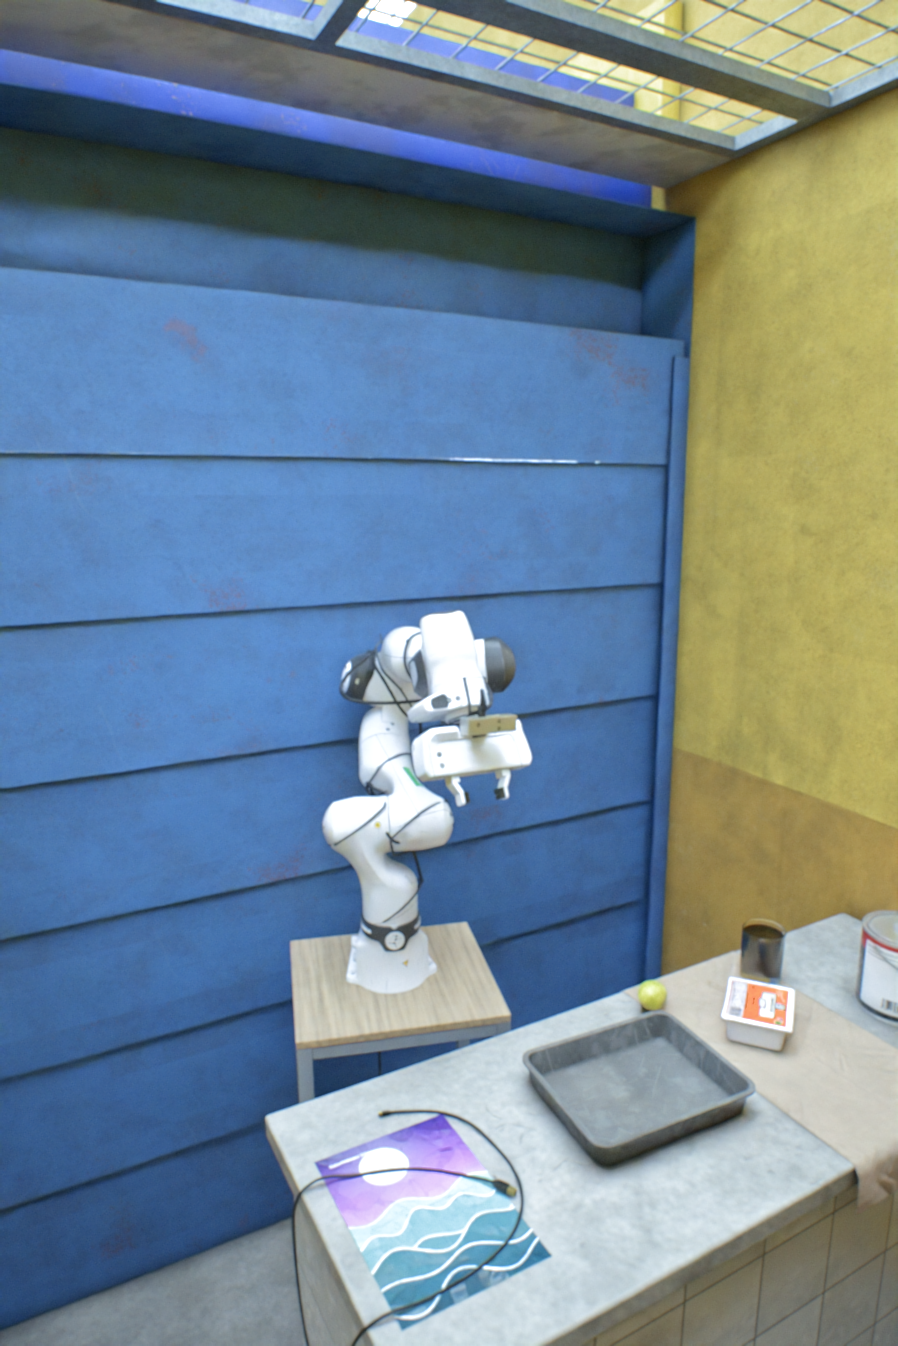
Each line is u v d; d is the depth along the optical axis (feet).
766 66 6.246
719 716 7.374
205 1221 6.688
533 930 7.752
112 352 5.144
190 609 5.669
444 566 6.529
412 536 6.356
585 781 7.660
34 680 5.311
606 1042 4.753
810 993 5.361
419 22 4.886
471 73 5.333
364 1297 3.305
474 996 5.527
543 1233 3.601
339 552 6.103
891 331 5.629
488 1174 3.925
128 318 5.153
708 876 7.685
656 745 8.003
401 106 5.711
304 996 5.533
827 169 5.907
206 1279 6.487
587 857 7.872
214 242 5.866
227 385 5.503
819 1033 4.948
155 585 5.535
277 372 5.641
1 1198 5.849
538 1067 4.574
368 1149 4.083
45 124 5.130
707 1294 3.731
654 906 8.189
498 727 4.326
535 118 5.903
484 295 6.916
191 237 5.790
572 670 7.333
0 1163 5.805
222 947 6.293
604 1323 3.265
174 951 6.120
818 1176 3.888
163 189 5.653
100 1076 6.044
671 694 7.807
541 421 6.683
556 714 7.370
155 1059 6.222
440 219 6.623
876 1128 4.180
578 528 7.068
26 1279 6.064
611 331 7.568
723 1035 4.941
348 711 6.387
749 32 6.342
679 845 7.985
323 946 6.159
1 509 5.032
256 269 6.032
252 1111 6.686
